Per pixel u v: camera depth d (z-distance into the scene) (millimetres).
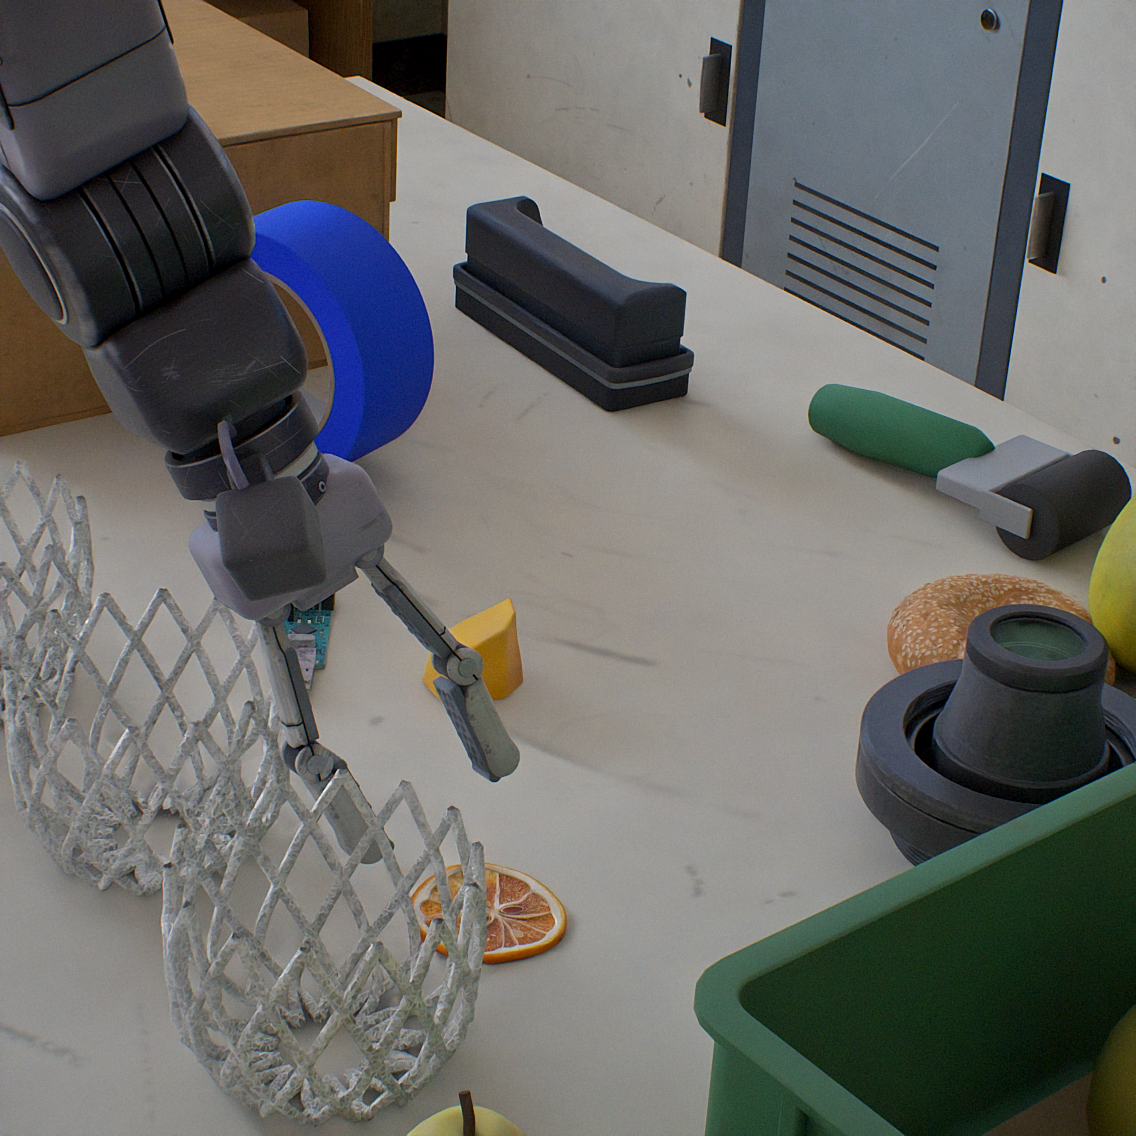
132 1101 709
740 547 1035
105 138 657
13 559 991
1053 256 2544
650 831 845
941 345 2714
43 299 691
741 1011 595
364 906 798
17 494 1041
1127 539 934
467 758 879
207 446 714
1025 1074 717
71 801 841
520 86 3244
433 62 4211
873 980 643
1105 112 2441
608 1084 727
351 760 874
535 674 933
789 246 2881
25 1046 727
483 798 857
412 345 1032
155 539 1012
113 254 675
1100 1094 667
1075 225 2510
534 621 969
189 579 984
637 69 3032
